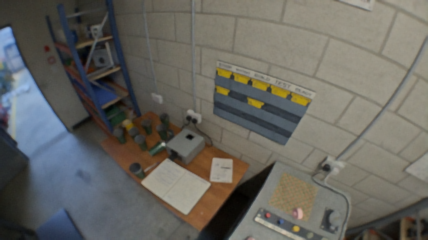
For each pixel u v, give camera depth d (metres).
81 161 1.820
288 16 0.510
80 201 1.389
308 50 0.549
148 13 0.881
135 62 1.318
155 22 0.898
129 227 1.284
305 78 0.626
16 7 0.764
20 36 0.999
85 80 1.141
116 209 1.413
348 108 0.575
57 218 1.097
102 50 1.247
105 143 1.285
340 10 0.388
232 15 0.631
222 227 1.385
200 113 1.213
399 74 0.369
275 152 1.003
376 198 0.686
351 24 0.395
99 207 1.390
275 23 0.557
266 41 0.626
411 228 0.428
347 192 0.815
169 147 1.158
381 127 0.511
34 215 1.054
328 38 0.476
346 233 0.973
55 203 1.275
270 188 0.853
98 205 1.405
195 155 1.243
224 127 1.146
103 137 2.205
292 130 0.805
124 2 0.926
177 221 1.407
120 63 1.381
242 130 1.057
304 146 0.835
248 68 0.762
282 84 0.699
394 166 0.533
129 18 1.007
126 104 2.104
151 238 1.232
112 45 1.391
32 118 2.368
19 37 0.994
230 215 1.491
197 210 0.921
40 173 1.522
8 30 3.550
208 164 1.210
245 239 0.626
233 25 0.661
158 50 1.049
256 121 0.922
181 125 1.497
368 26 0.360
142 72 1.346
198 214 0.900
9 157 1.257
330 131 0.689
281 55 0.628
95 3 1.136
